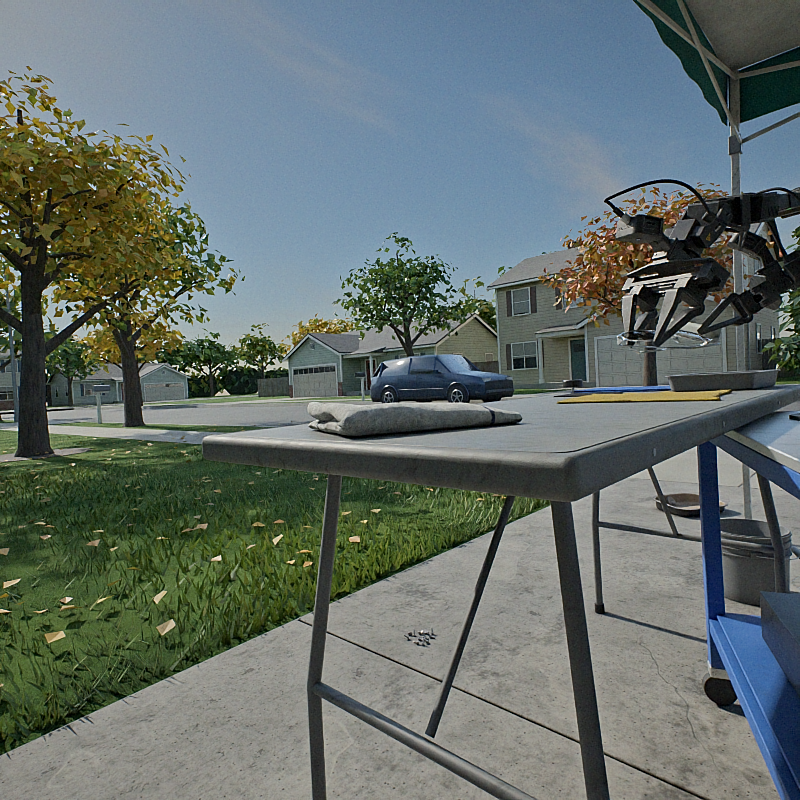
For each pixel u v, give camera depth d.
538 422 0.754
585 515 3.040
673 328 0.729
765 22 2.212
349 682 1.472
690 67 2.070
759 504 3.105
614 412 0.862
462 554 2.475
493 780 0.679
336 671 1.531
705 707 1.297
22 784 1.176
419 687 1.429
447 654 1.590
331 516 0.904
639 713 1.283
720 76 2.399
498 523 0.914
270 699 1.416
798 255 0.853
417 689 1.421
